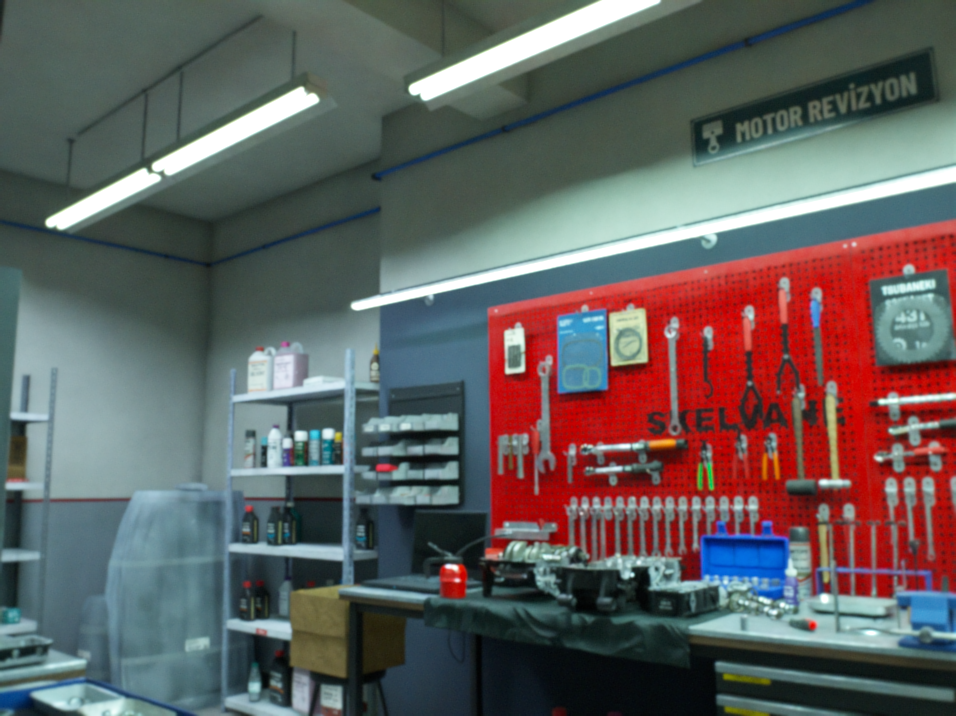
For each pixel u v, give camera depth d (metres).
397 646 3.436
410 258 4.302
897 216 2.764
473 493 3.849
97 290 5.623
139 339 5.817
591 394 3.445
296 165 5.262
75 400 5.429
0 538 0.939
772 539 2.850
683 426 3.158
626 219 3.468
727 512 3.003
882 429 2.690
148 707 1.648
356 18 3.156
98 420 5.532
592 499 3.386
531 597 2.880
